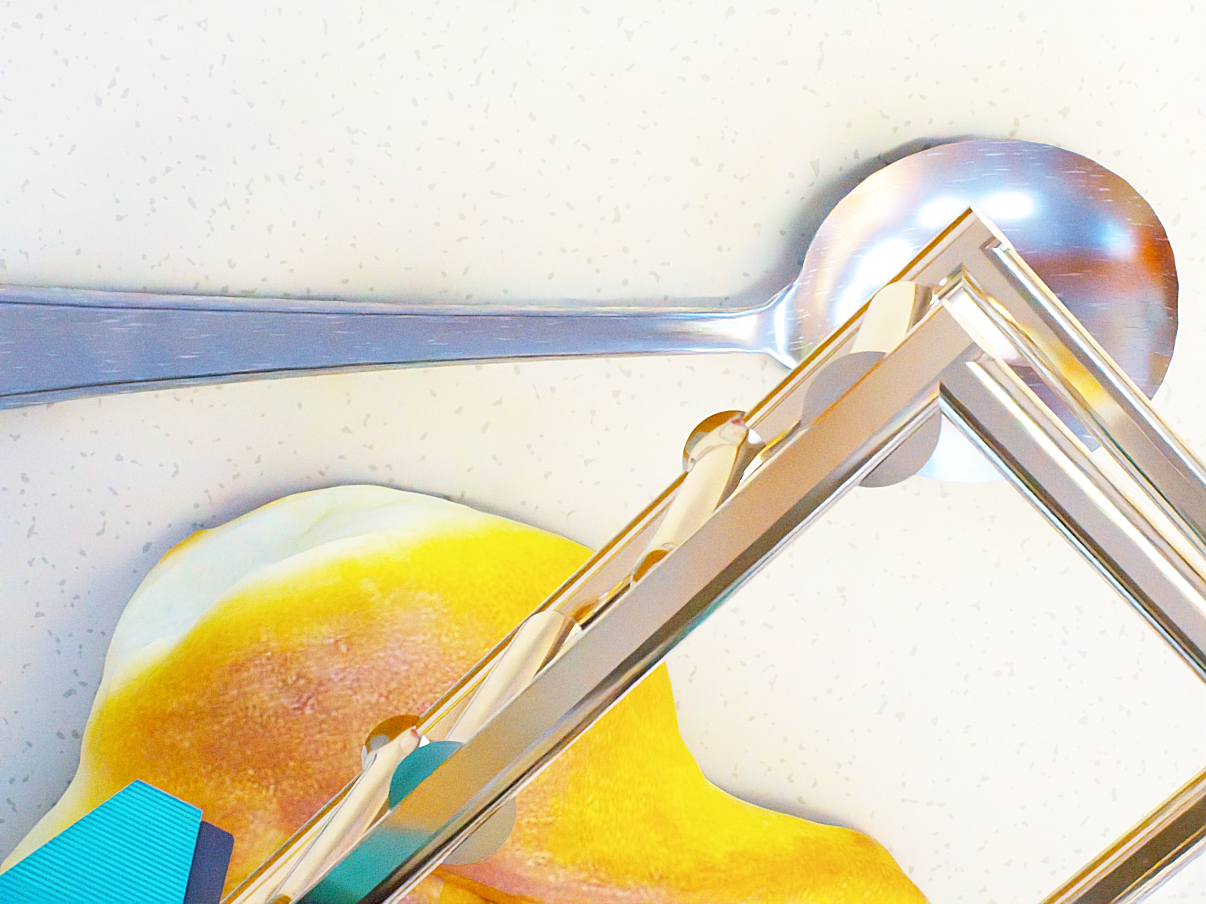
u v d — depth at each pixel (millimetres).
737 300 344
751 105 337
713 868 331
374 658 319
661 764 334
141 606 342
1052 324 129
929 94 337
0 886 106
